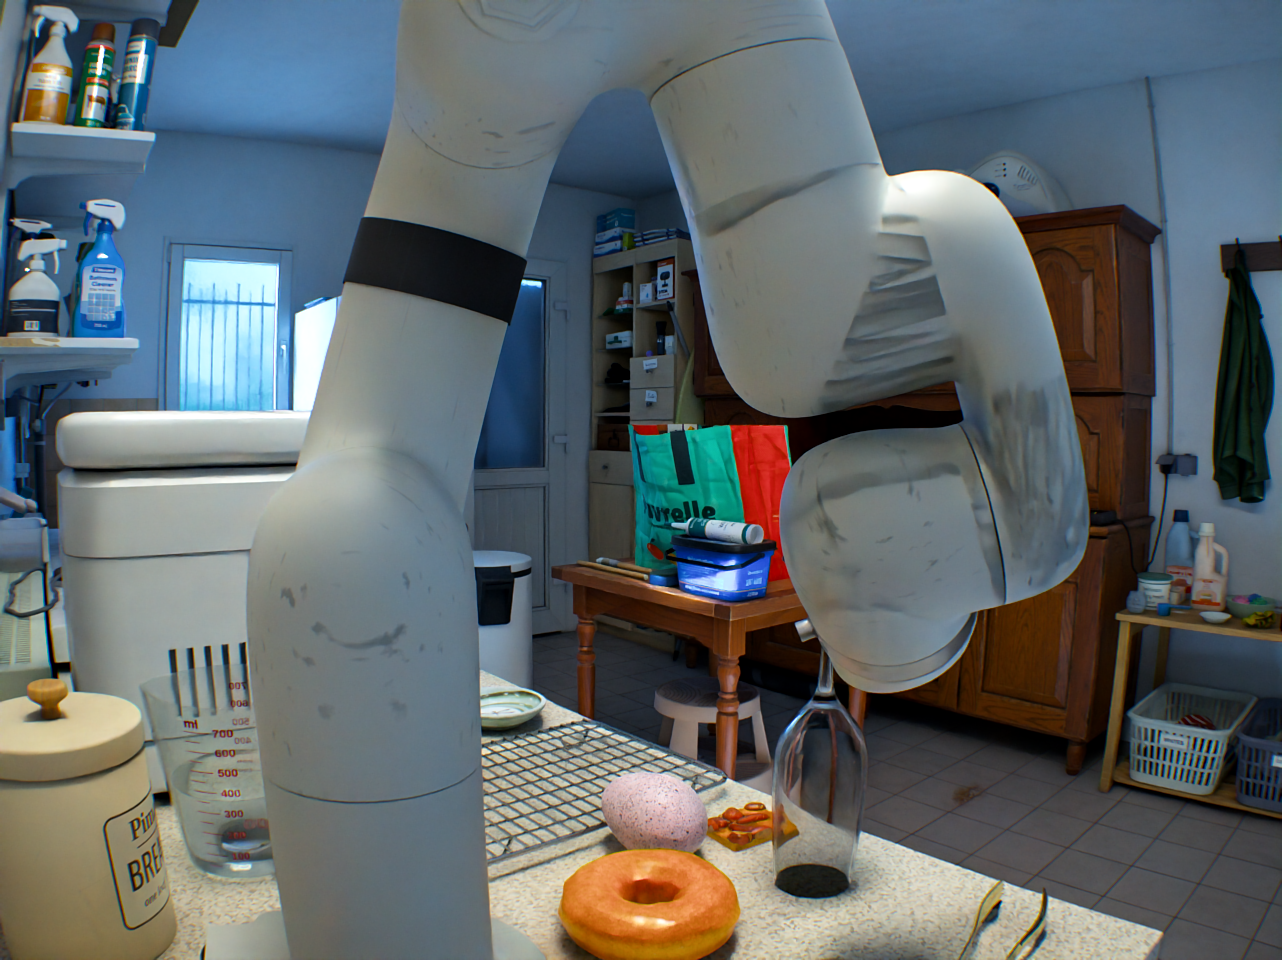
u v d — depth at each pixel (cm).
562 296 465.8
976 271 27.9
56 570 117.5
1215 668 257.7
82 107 132.5
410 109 30.9
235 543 61.4
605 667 409.9
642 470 231.2
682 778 70.0
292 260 373.6
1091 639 250.4
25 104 125.8
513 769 71.4
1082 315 260.4
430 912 26.6
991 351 28.4
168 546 58.1
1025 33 246.1
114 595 55.7
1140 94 267.4
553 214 461.9
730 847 56.8
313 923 26.0
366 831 25.6
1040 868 199.6
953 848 216.9
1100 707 258.7
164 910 40.1
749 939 45.3
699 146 29.7
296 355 370.0
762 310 30.0
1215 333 255.9
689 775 70.6
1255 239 240.5
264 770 26.9
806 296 29.2
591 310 481.1
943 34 255.9
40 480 287.8
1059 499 29.1
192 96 297.4
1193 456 263.4
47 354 143.9
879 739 306.9
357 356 37.6
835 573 30.6
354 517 25.3
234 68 276.5
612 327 482.6
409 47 26.6
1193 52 235.2
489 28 25.3
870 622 31.9
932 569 29.9
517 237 39.4
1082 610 253.1
